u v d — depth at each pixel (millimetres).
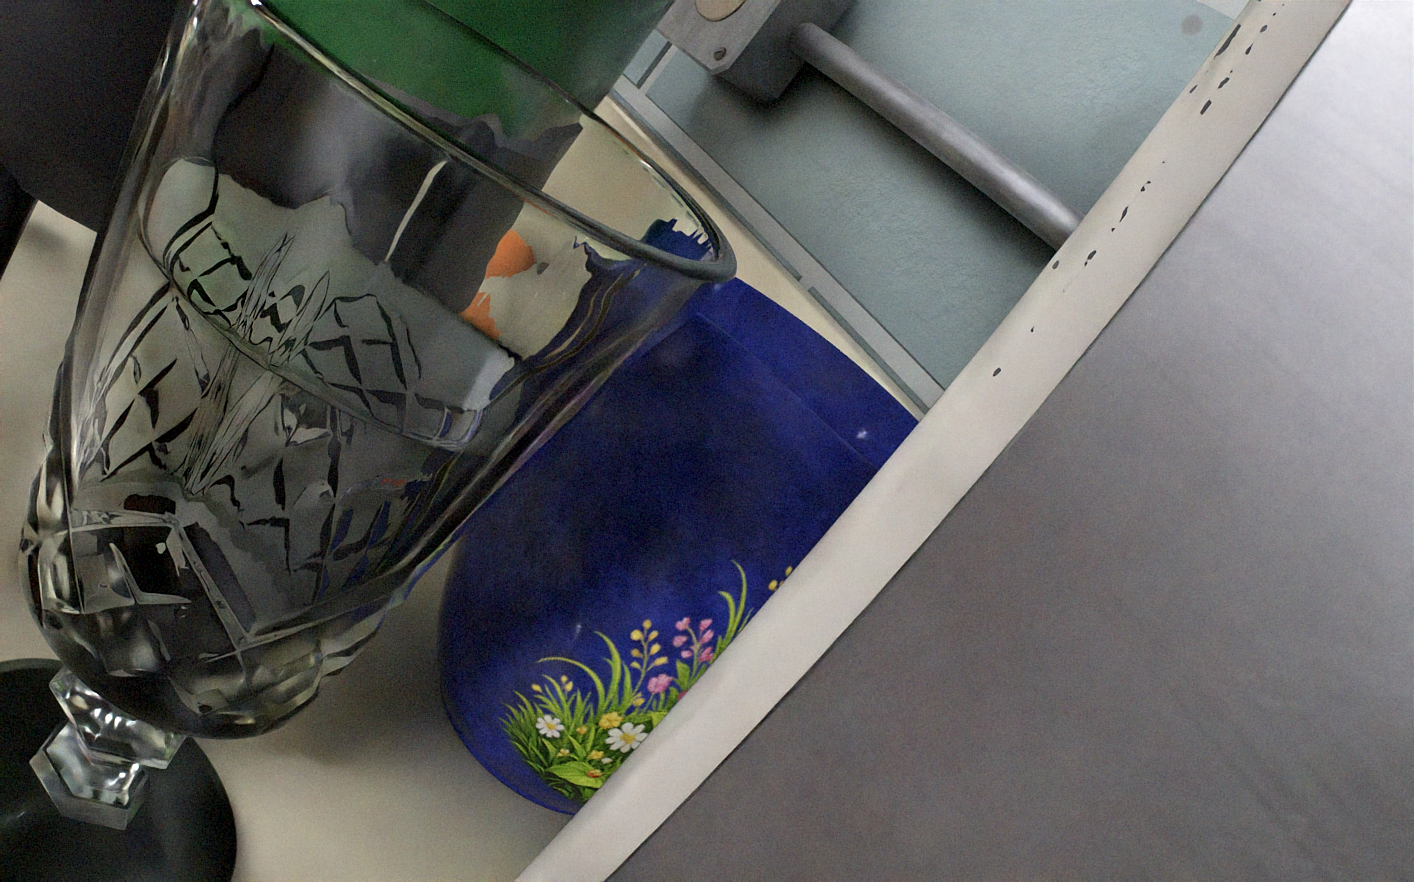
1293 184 72
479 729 252
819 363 302
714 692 100
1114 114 415
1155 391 76
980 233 447
